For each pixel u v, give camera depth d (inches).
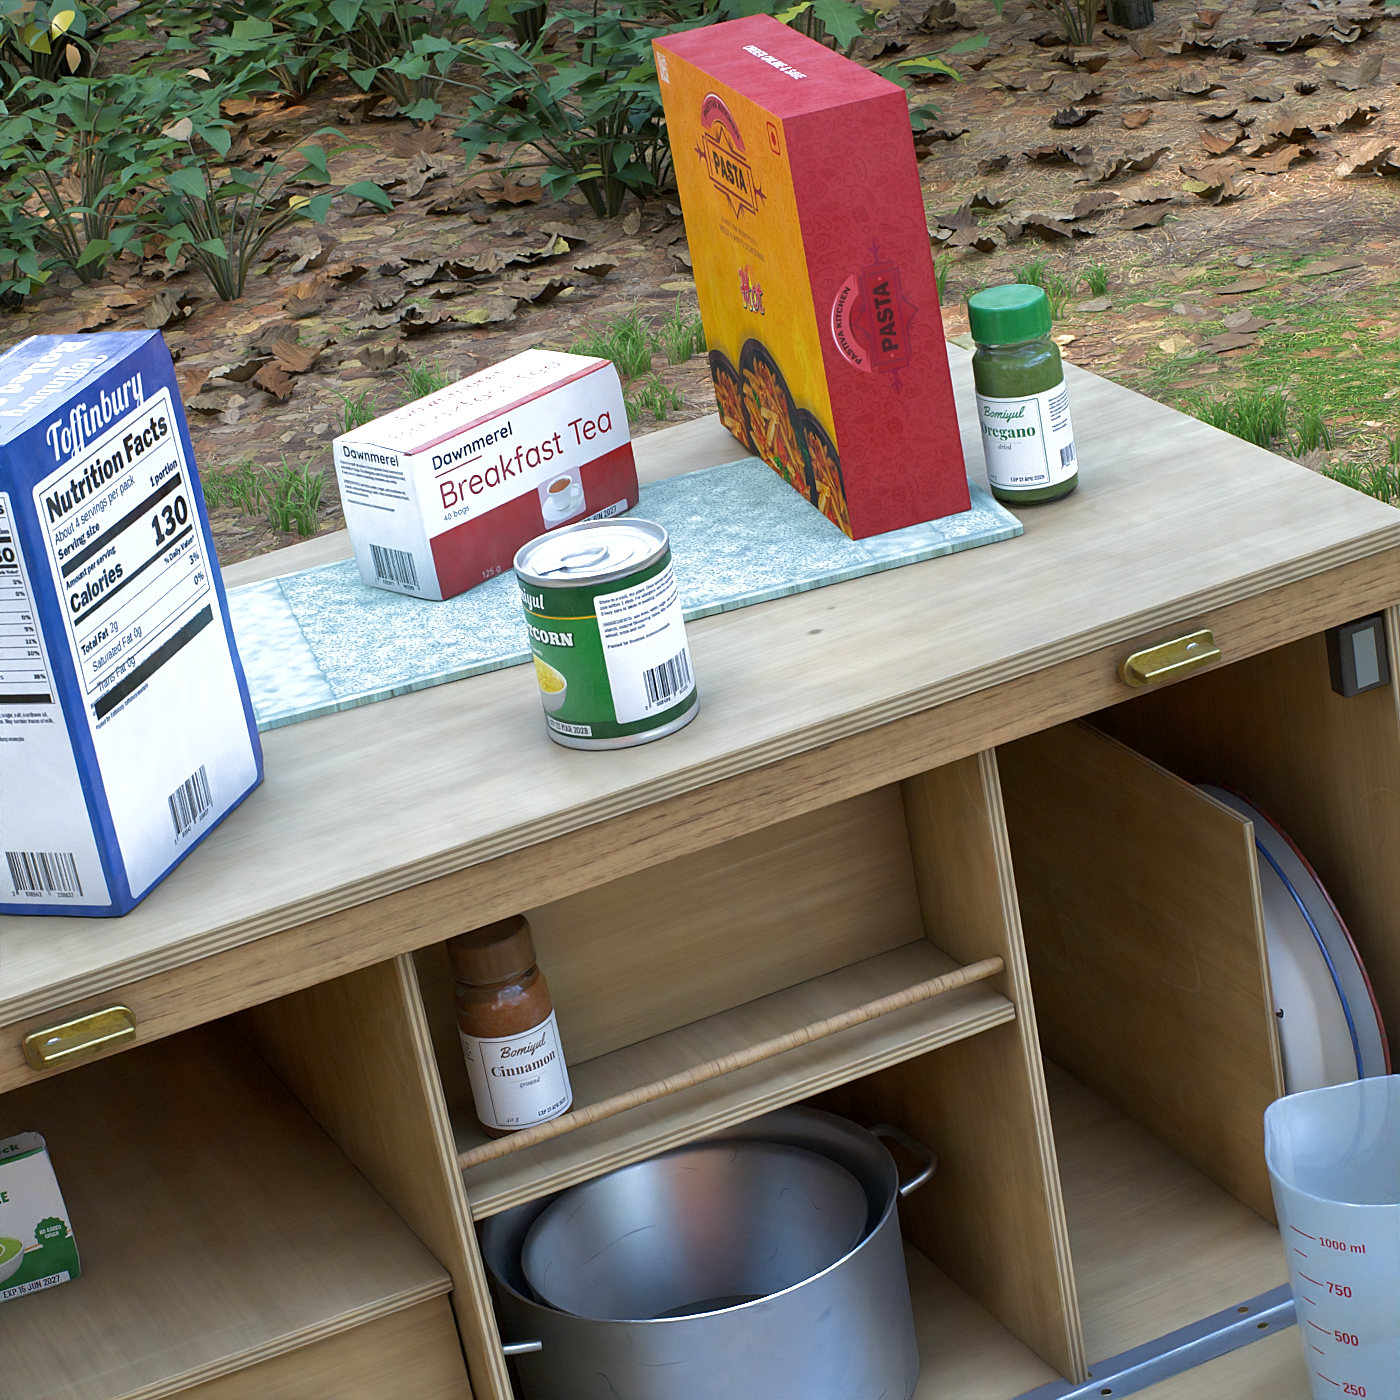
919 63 249.05
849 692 68.05
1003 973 71.83
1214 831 76.04
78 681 63.16
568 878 66.15
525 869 65.76
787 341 74.77
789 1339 72.38
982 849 70.92
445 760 68.31
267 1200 73.12
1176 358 214.28
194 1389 68.37
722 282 78.31
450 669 71.68
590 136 263.23
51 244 263.34
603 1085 71.53
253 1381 68.82
